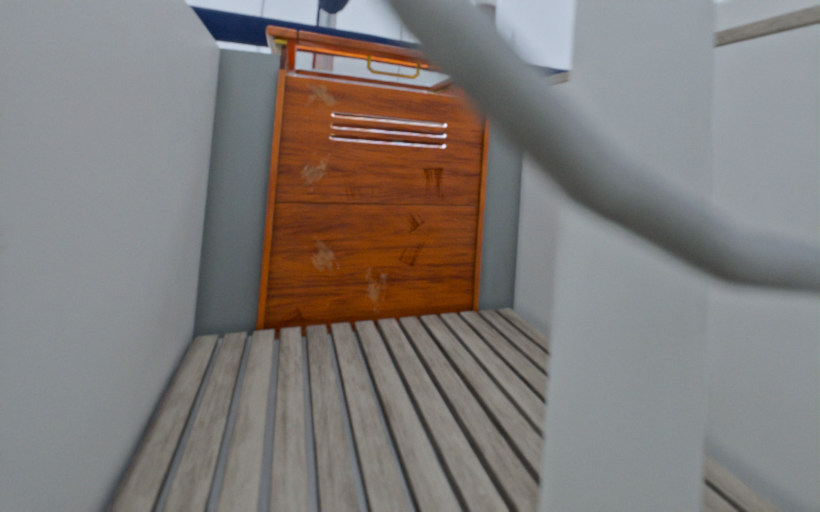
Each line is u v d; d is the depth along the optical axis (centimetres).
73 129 37.3
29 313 33.1
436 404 76.6
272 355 95.1
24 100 30.2
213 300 101.2
